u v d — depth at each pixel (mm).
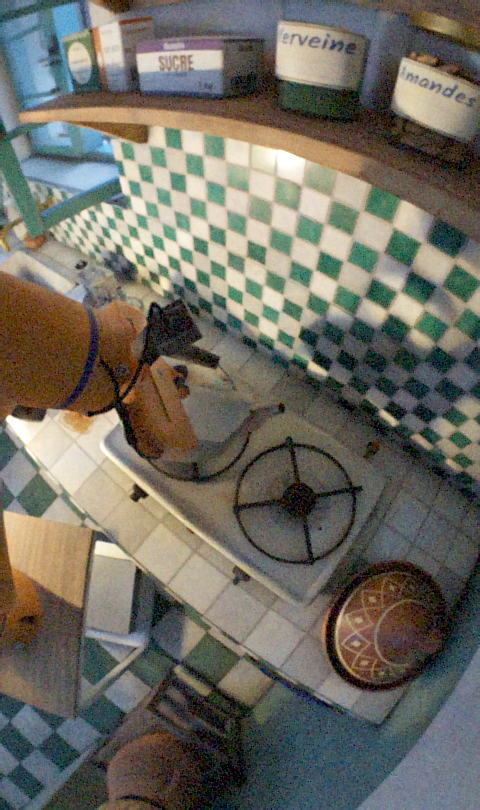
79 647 566
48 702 494
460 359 467
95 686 655
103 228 867
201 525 623
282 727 809
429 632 403
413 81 143
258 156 420
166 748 690
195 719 920
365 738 486
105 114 275
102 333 257
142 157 550
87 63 283
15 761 897
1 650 536
